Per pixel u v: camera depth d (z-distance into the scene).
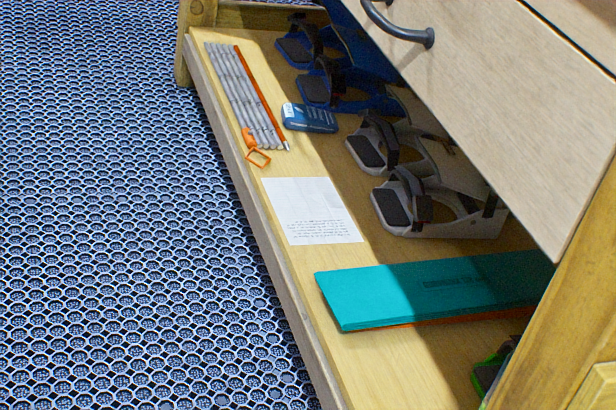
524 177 0.620
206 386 1.149
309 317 1.100
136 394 1.113
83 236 1.362
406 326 1.097
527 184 0.617
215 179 1.582
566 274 0.577
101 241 1.353
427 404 0.991
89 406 1.074
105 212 1.423
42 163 1.503
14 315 1.179
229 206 1.516
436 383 1.024
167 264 1.348
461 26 0.700
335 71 1.560
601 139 0.539
